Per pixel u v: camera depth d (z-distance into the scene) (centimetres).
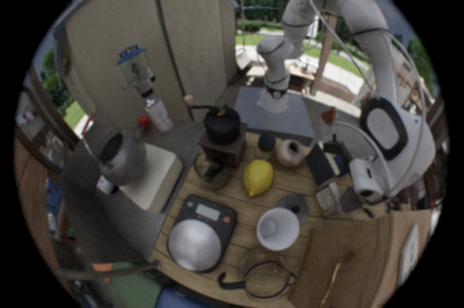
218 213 28.2
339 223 23.6
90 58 21.7
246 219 28.8
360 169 13.4
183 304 20.6
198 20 77.4
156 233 26.3
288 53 37.5
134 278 24.1
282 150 33.2
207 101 155.0
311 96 188.7
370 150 114.3
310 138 54.3
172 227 26.1
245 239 25.8
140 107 68.3
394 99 9.0
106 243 14.5
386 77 8.9
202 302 25.4
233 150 30.3
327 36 93.1
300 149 31.0
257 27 1064.2
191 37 82.9
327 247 14.9
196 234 24.5
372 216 19.9
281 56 37.8
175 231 24.8
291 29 27.0
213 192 33.5
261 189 28.2
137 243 23.6
